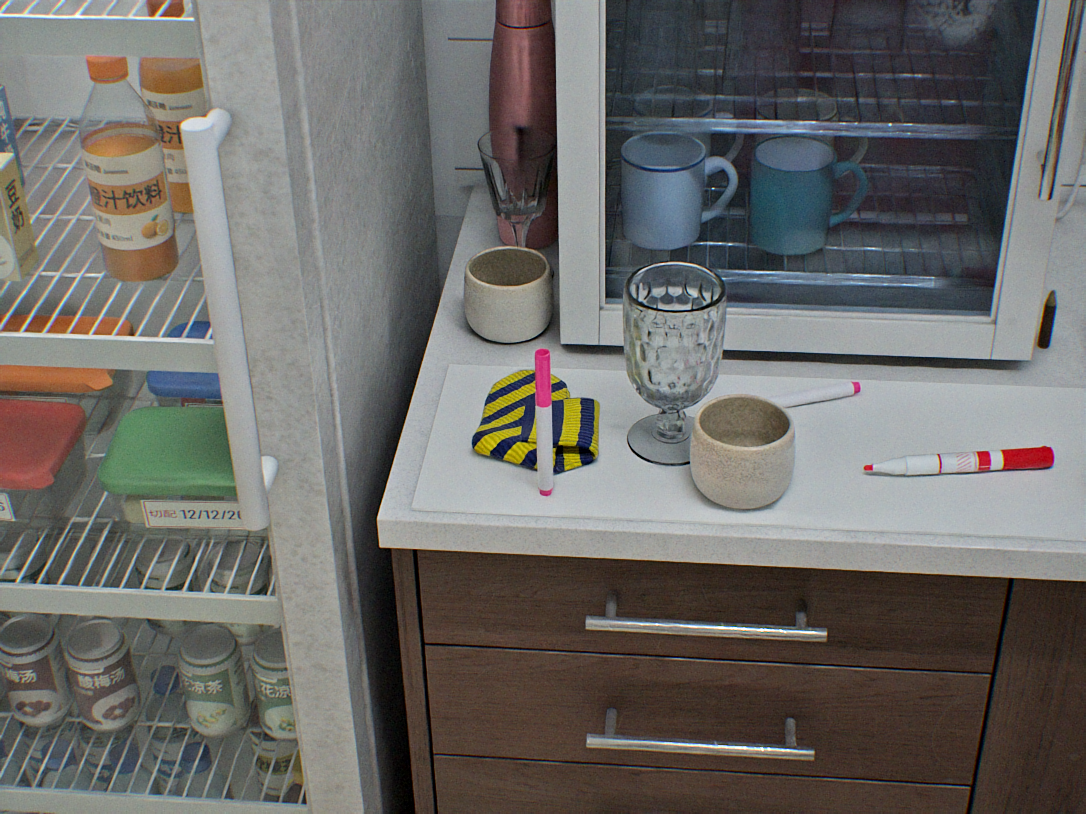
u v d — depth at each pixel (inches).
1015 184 55.57
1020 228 56.29
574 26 53.76
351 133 54.72
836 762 59.86
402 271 65.03
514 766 61.58
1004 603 55.78
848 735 59.04
